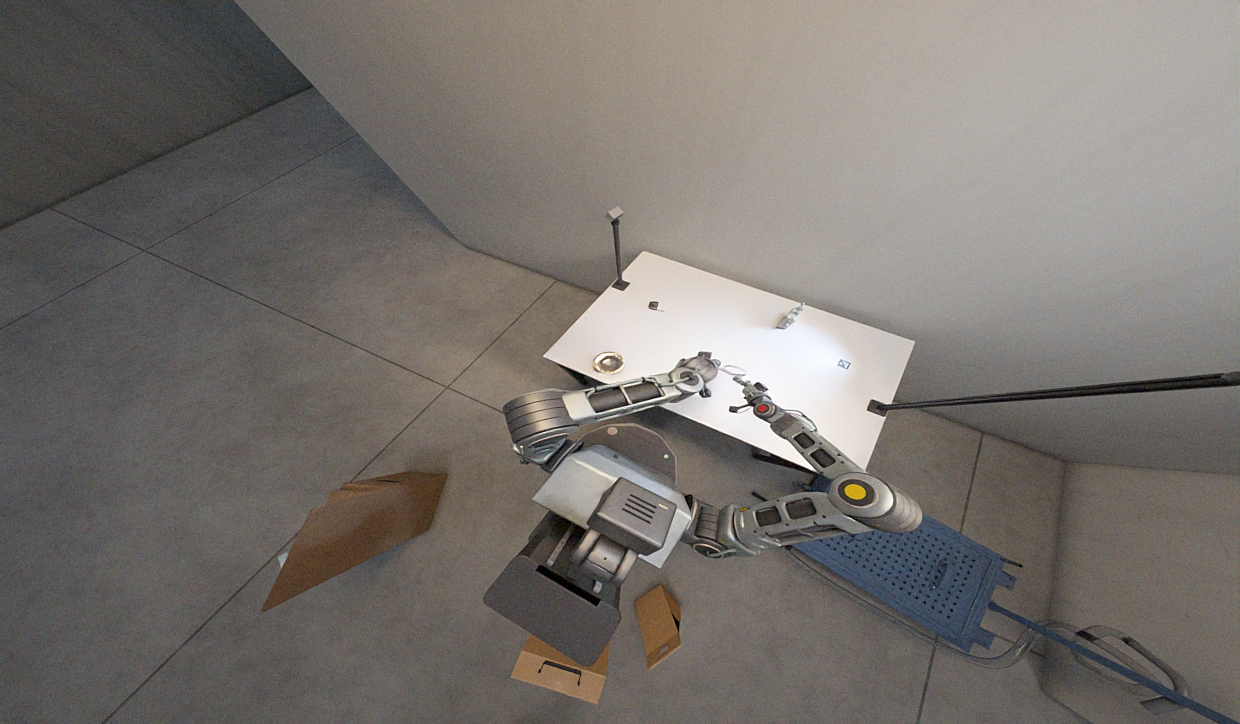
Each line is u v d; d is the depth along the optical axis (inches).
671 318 43.40
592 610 15.95
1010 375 43.20
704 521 24.67
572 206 47.13
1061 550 54.32
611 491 13.62
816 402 38.29
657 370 40.03
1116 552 48.96
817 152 26.00
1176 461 46.53
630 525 12.36
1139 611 43.96
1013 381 44.18
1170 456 45.96
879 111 21.84
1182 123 17.08
